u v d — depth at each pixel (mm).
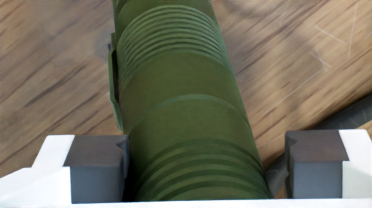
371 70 266
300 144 157
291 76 263
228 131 163
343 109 268
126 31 206
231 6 251
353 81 267
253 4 251
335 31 259
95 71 253
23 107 255
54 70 251
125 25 209
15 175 145
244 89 263
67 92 254
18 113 256
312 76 264
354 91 269
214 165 152
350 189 148
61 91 254
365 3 256
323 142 157
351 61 264
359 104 265
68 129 260
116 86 204
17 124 257
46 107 255
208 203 116
